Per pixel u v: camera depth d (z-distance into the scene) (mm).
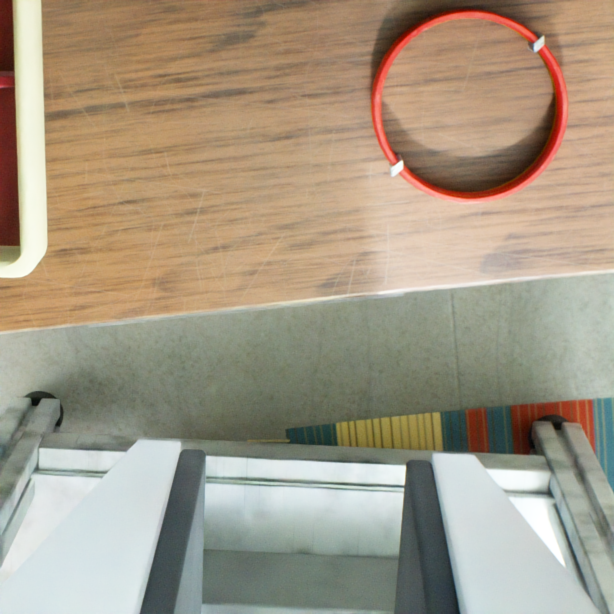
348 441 1354
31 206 545
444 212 552
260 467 1223
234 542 1234
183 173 560
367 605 1138
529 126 539
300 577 1185
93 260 574
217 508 1227
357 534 1219
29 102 533
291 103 547
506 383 1322
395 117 544
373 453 1230
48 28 549
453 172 547
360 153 550
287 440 1361
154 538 104
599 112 534
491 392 1326
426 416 1339
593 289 1287
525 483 1200
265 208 560
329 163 552
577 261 552
